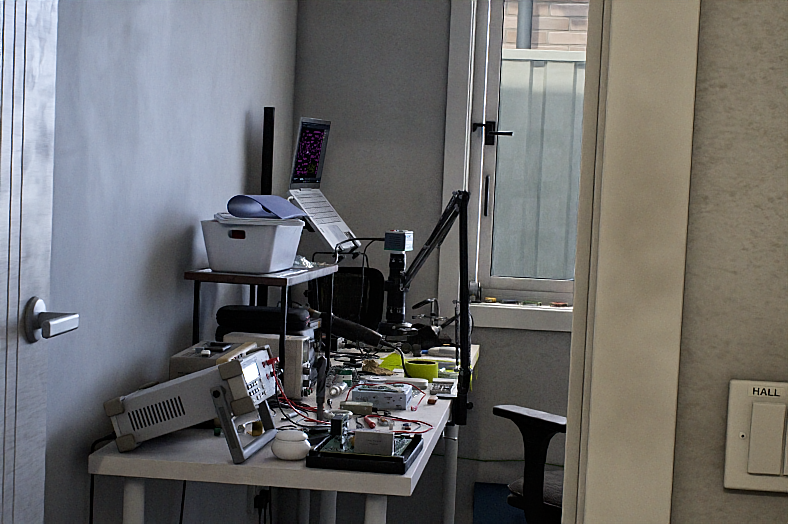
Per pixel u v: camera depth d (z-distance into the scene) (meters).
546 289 4.726
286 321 3.591
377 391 3.478
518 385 4.660
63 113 2.574
